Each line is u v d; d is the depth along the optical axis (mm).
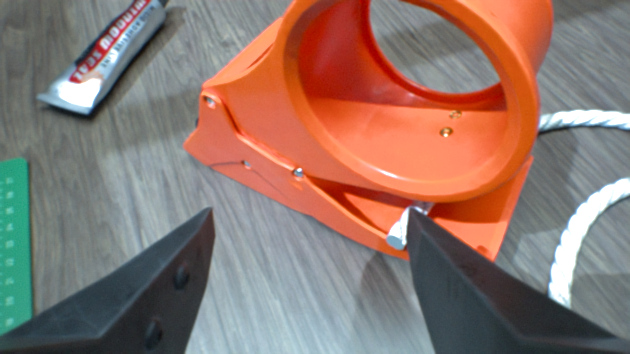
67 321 75
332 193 224
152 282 87
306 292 201
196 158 246
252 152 203
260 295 200
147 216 224
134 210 226
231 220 223
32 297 198
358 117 183
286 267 208
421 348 187
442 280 100
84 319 75
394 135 183
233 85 178
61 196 231
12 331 72
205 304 198
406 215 195
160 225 221
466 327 90
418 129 184
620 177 240
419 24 320
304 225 222
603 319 194
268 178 213
